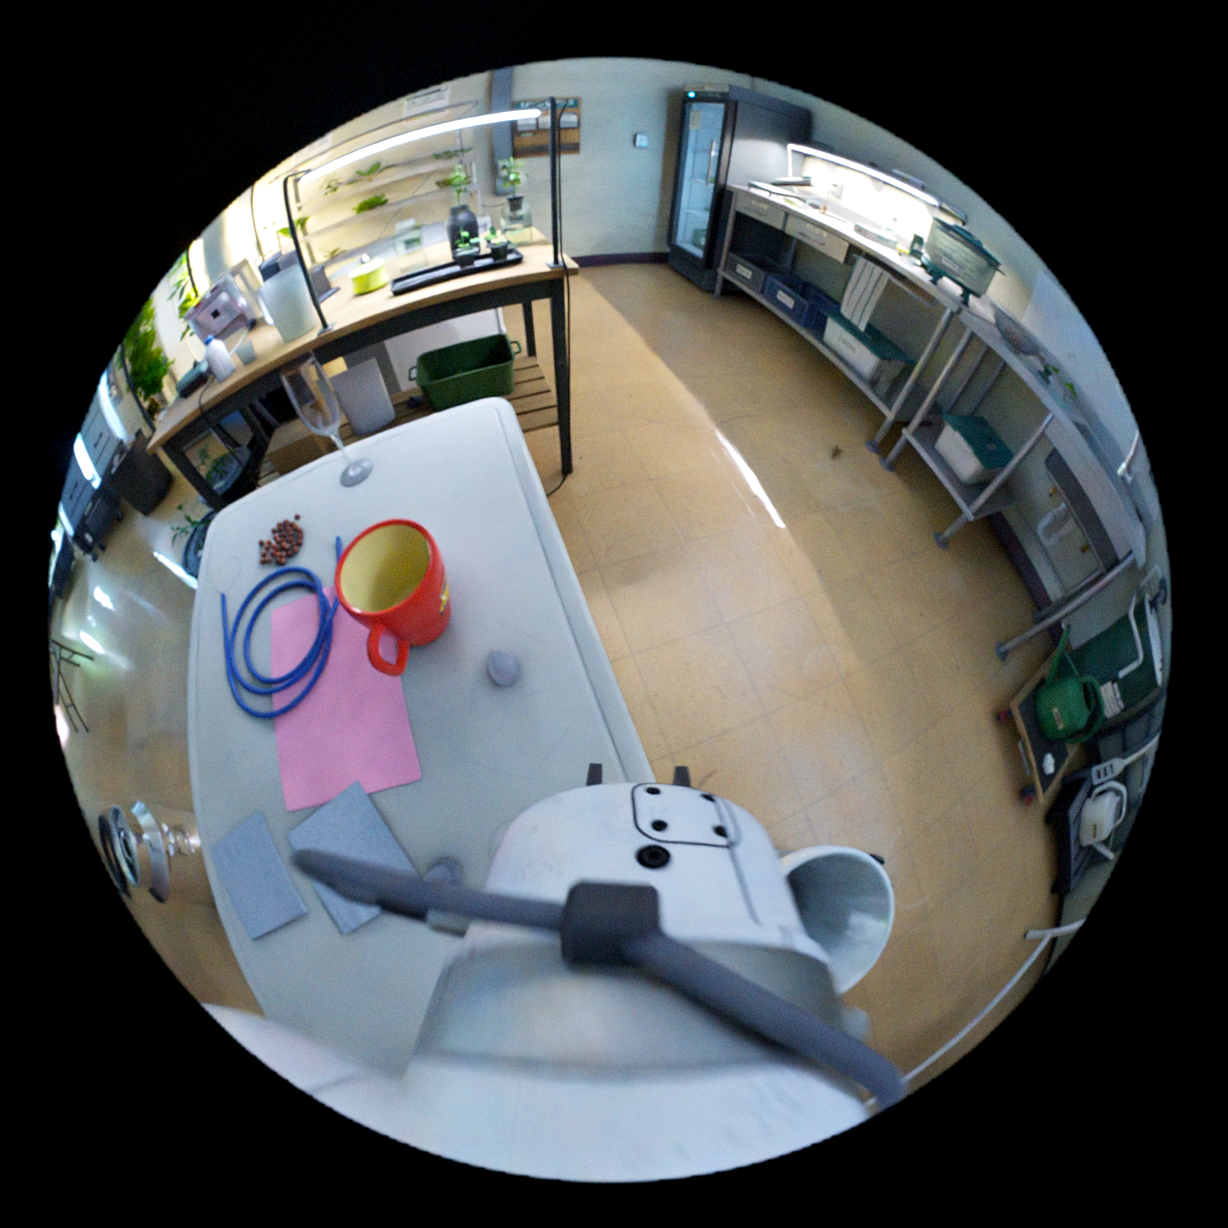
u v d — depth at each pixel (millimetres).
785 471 1563
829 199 1409
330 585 463
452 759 387
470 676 423
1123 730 748
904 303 1474
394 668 361
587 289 2276
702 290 2356
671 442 1596
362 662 422
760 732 1136
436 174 1418
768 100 743
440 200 1630
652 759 1101
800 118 865
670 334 2003
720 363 1890
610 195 1959
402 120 714
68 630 1076
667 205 2110
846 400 1848
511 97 923
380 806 361
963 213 646
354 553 363
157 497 1467
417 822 358
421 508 513
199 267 755
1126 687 613
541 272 760
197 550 1042
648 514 1434
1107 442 640
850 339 1523
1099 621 962
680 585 1322
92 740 852
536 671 428
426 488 528
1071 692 841
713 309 2207
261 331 753
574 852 76
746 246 1992
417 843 349
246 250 1104
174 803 885
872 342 1458
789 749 1115
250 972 239
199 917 702
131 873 385
